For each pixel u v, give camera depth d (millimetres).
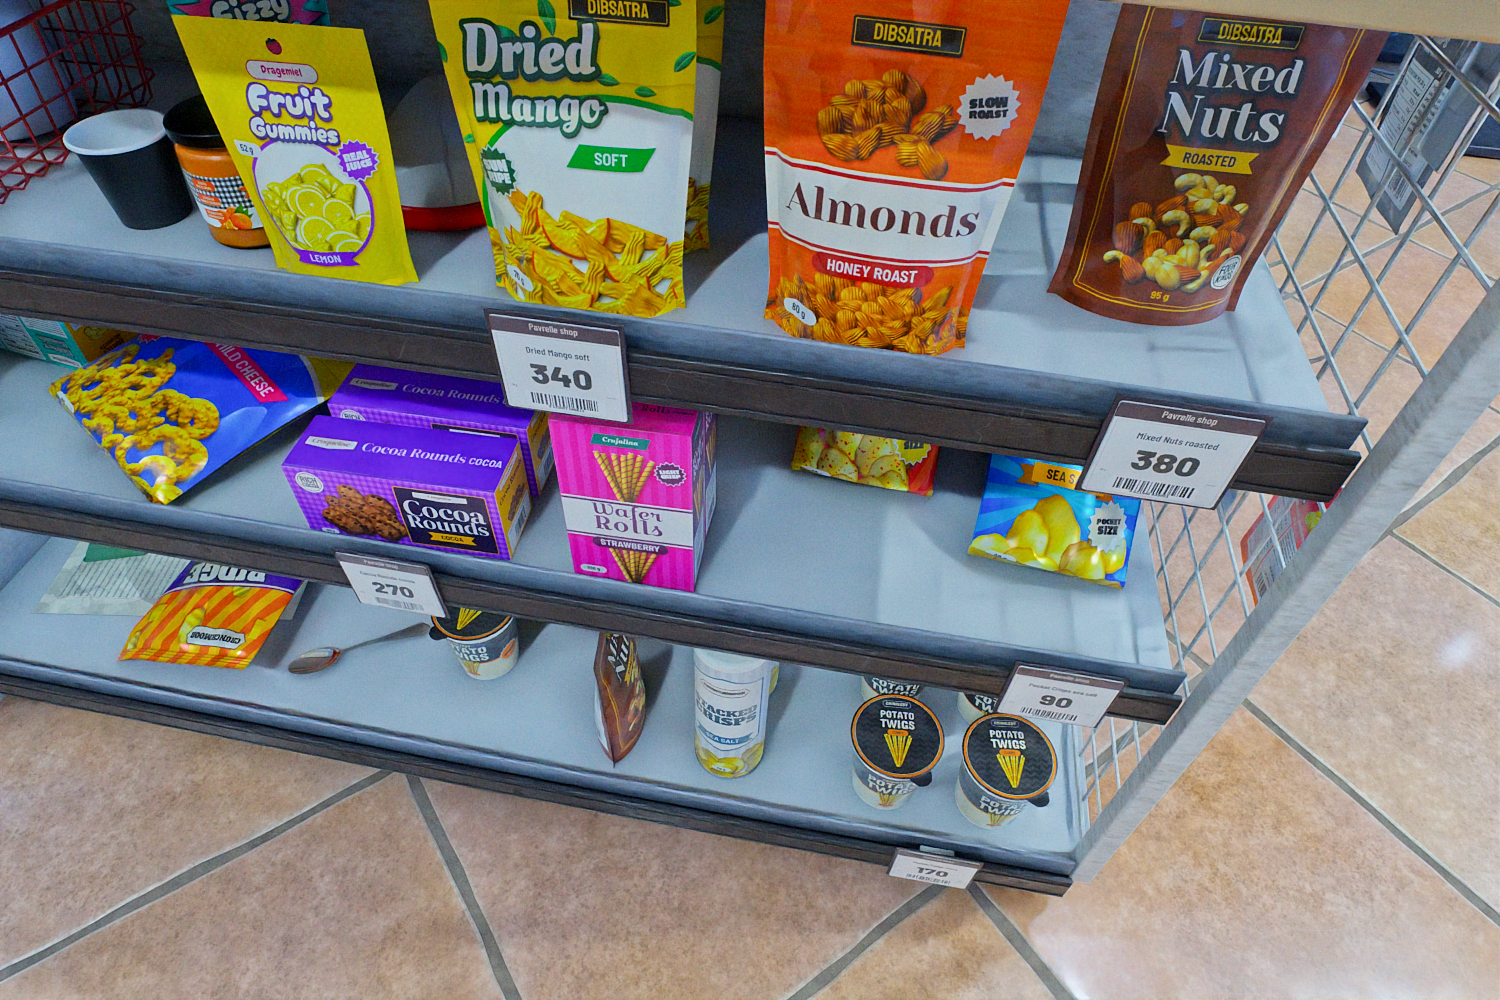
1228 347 535
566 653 979
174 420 737
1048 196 656
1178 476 487
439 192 590
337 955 878
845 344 486
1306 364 527
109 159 542
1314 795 1032
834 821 838
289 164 491
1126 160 489
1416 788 1043
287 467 670
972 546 724
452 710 926
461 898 922
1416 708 1118
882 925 920
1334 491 479
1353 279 1814
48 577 1022
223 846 947
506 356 508
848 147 440
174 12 610
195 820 965
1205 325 550
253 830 960
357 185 498
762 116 727
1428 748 1079
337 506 695
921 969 890
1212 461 475
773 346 492
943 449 822
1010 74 410
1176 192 493
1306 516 661
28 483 724
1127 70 463
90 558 1037
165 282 535
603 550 678
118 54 658
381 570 688
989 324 542
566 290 516
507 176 479
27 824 954
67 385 764
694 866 954
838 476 768
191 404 744
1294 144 474
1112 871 964
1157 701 643
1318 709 1112
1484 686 1144
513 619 915
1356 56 448
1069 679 634
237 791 989
